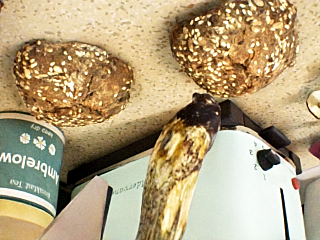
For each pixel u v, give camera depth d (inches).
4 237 18.35
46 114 16.15
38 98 15.64
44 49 14.77
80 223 3.50
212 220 15.35
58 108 15.92
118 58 15.64
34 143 18.14
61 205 25.02
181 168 4.03
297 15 13.96
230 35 13.06
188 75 15.09
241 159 16.51
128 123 19.49
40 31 14.64
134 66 16.22
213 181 16.15
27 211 16.47
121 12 13.95
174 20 14.25
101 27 14.52
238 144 16.88
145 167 18.72
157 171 4.12
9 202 16.25
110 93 15.80
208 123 4.17
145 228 4.06
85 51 14.85
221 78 14.22
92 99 15.59
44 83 15.13
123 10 13.88
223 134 17.12
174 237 4.04
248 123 18.20
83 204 3.72
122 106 16.83
